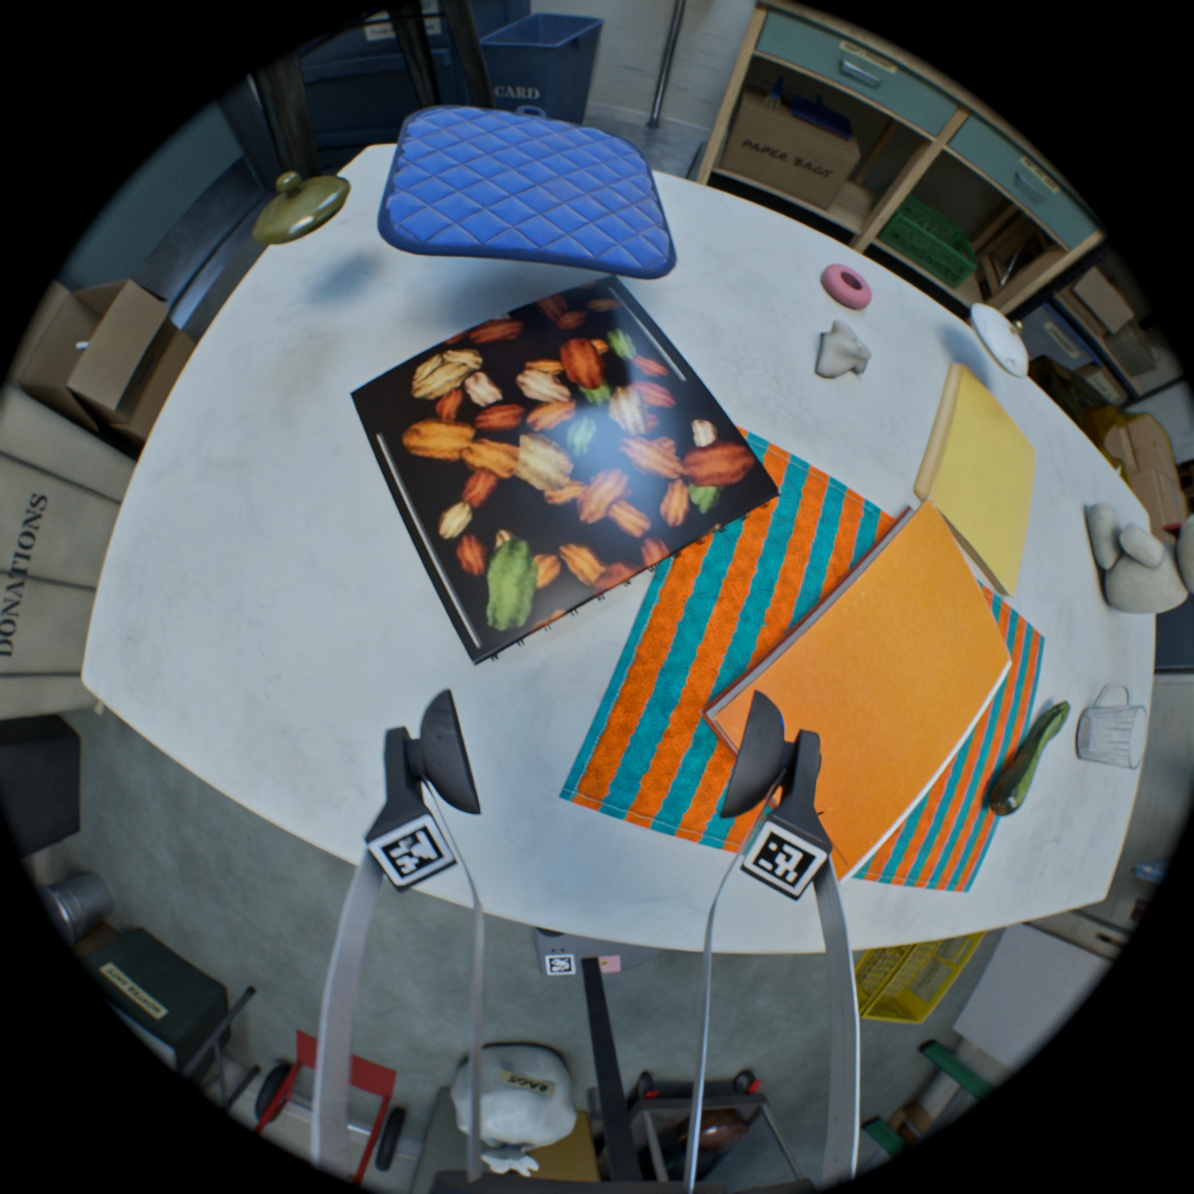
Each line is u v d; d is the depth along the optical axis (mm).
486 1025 890
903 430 353
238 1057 735
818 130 822
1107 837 339
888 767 278
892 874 299
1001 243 1040
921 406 360
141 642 267
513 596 286
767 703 124
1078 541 377
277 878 891
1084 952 670
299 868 904
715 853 295
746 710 273
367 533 299
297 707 280
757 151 968
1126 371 932
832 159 884
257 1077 717
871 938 295
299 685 282
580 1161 624
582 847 288
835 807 271
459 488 293
